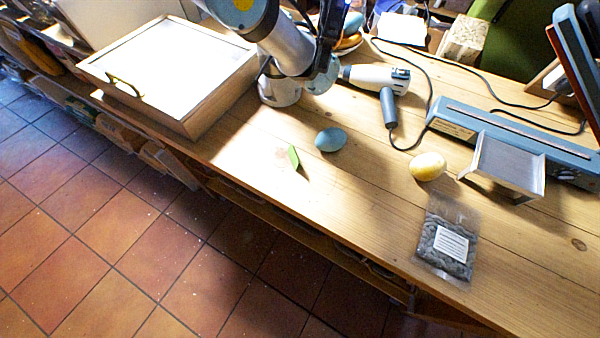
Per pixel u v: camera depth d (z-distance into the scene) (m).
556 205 0.491
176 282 1.115
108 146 1.508
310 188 0.498
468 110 0.549
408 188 0.504
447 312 0.712
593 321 0.385
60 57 1.016
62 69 1.168
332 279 1.136
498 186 0.511
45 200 1.311
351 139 0.569
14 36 1.016
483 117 0.533
